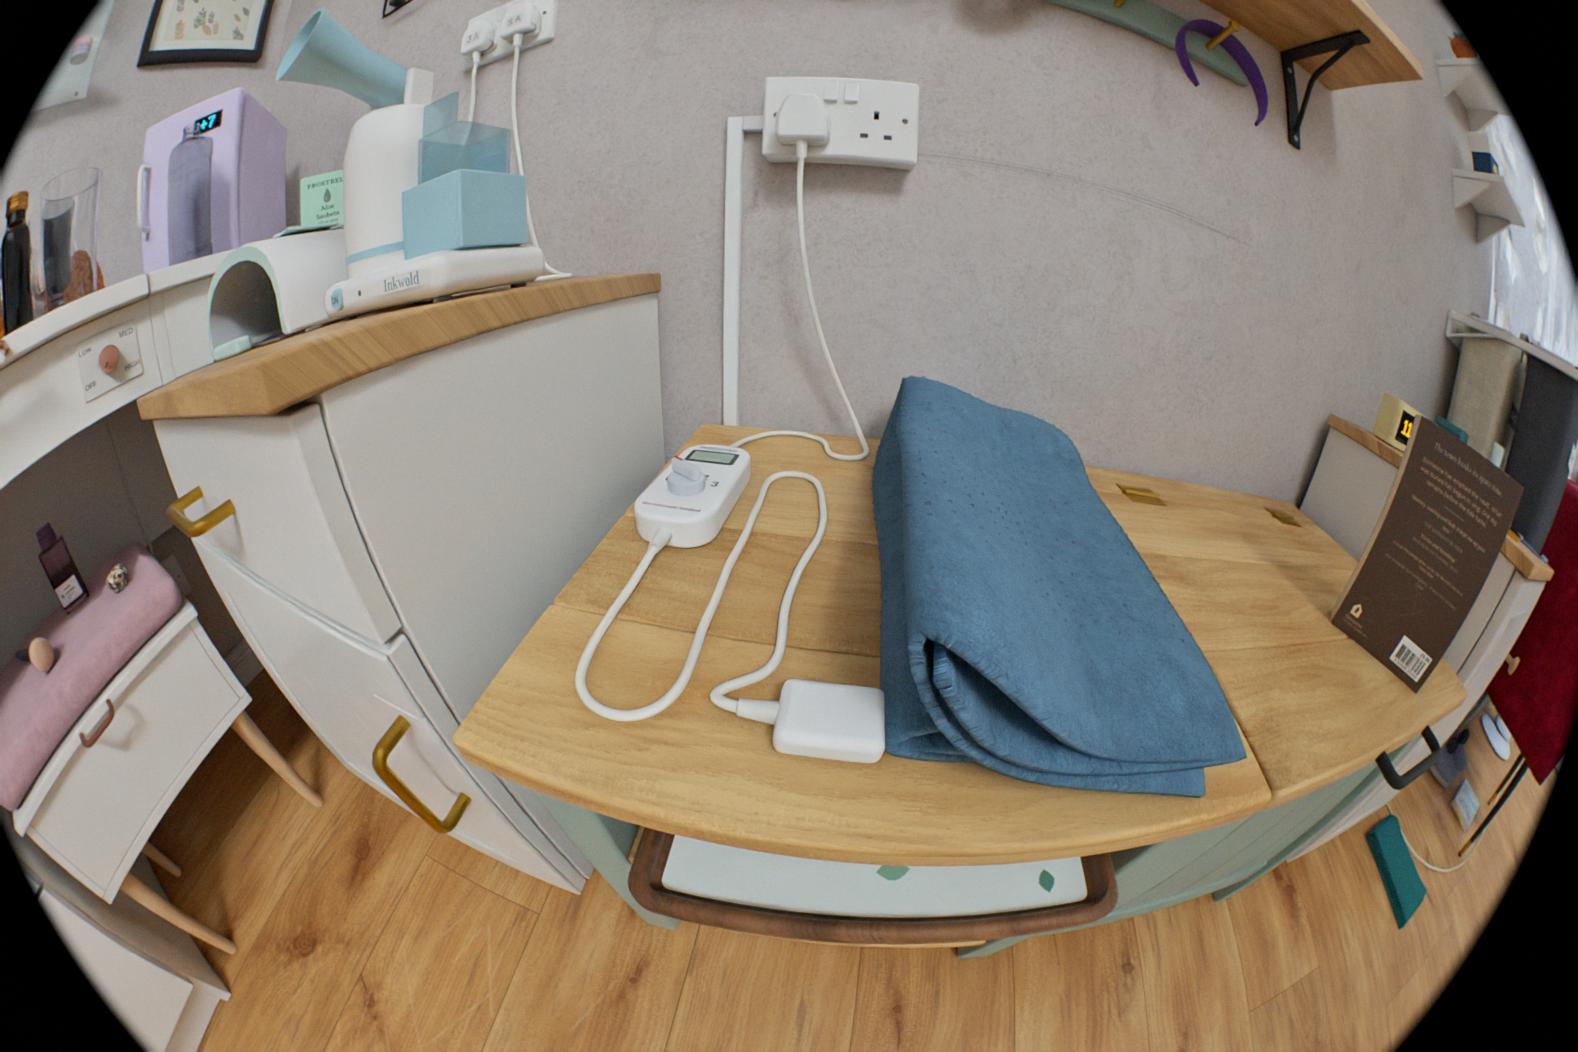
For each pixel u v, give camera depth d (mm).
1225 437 425
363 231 199
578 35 337
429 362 190
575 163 418
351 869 342
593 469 384
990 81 315
